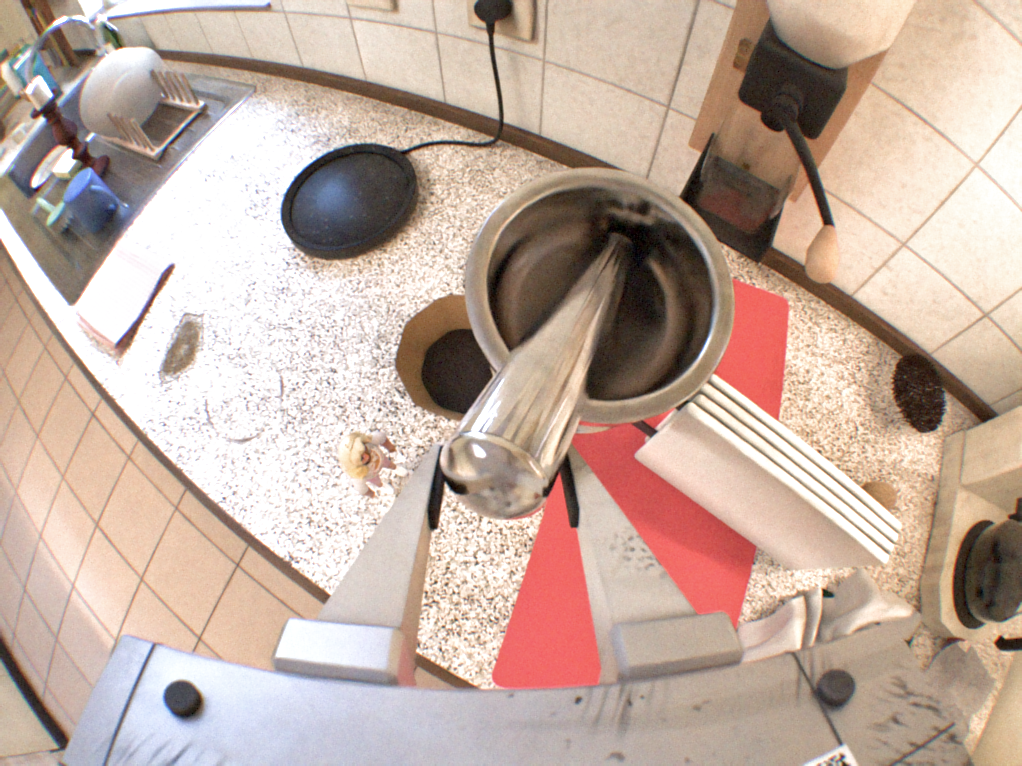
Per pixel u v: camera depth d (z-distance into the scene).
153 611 1.218
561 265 0.231
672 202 0.185
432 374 0.477
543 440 0.121
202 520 1.328
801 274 0.551
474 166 0.625
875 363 0.540
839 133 0.351
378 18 0.526
